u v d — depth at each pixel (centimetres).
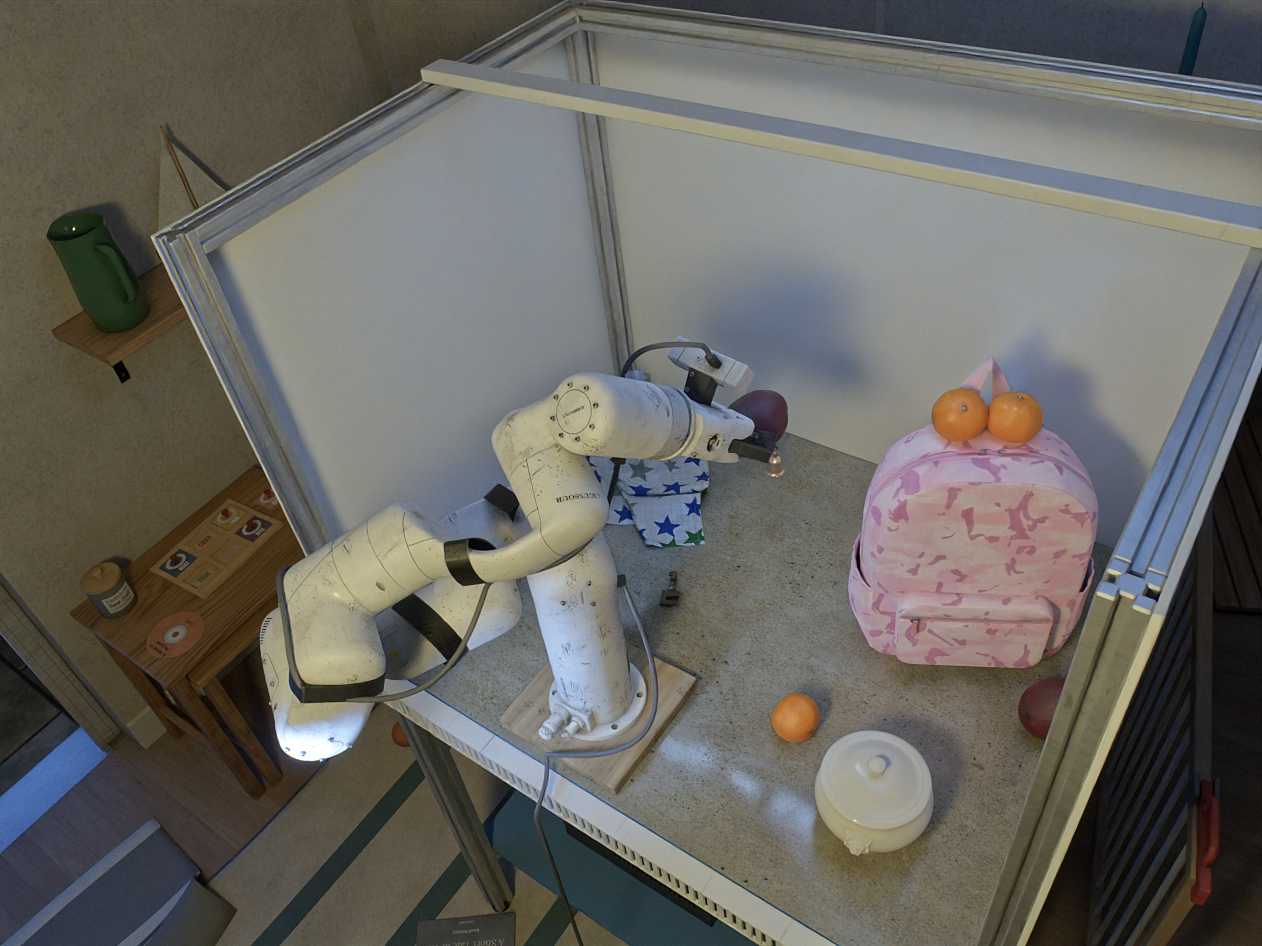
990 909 80.8
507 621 107.2
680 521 151.2
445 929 199.0
